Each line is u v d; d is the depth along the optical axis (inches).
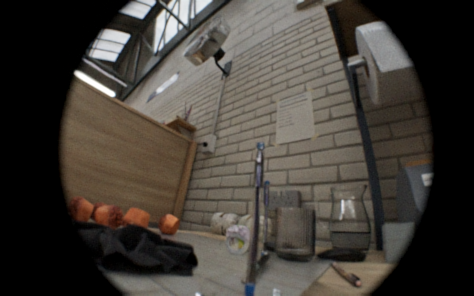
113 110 35.34
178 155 48.38
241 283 6.34
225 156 43.80
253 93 46.89
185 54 55.18
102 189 31.33
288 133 34.58
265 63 48.99
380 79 15.71
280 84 41.78
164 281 5.35
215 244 16.12
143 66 173.83
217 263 9.09
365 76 22.16
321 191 26.59
